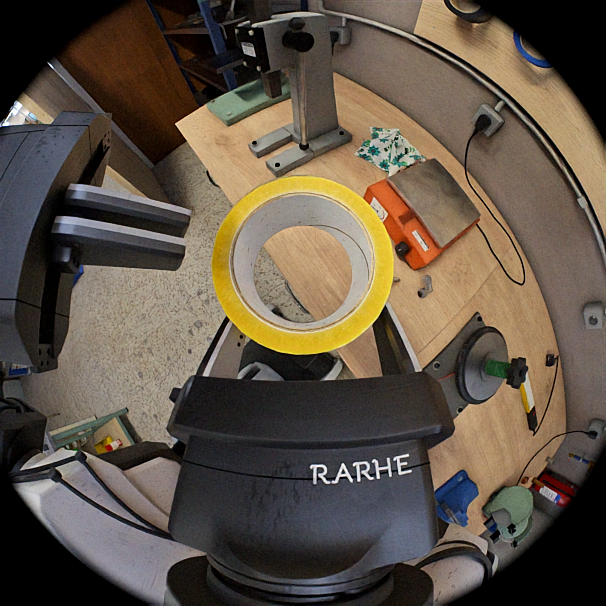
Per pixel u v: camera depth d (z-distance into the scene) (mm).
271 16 145
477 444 386
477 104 286
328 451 51
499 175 393
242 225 115
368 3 190
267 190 116
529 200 335
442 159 508
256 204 115
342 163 517
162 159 1652
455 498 314
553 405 355
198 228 1495
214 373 92
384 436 50
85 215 53
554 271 344
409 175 404
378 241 111
